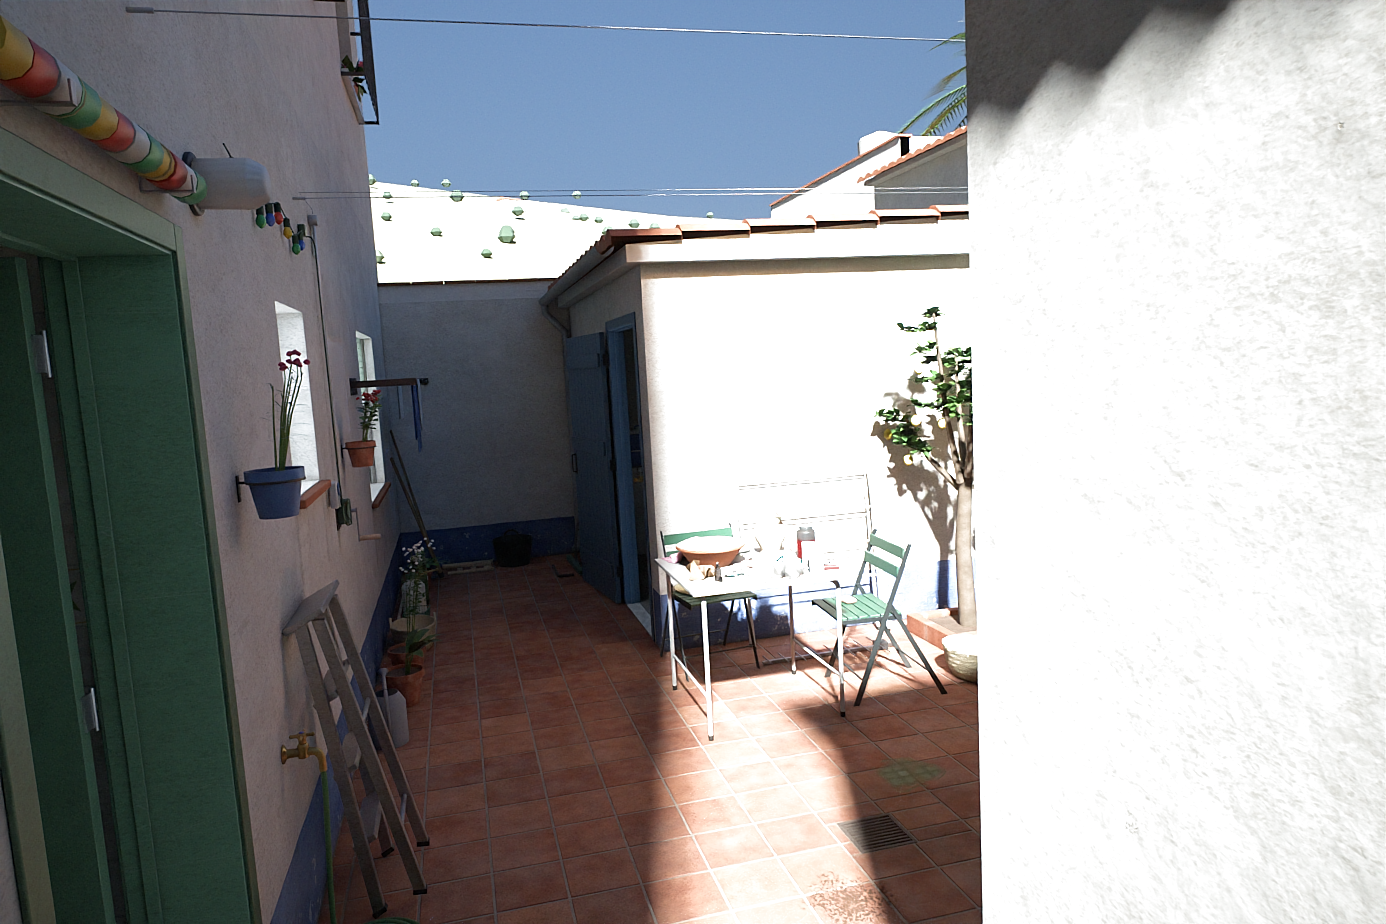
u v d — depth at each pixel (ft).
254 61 10.185
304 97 14.081
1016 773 4.683
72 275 6.251
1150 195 3.484
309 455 12.274
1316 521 2.919
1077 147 3.855
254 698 7.728
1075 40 3.814
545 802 11.947
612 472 21.420
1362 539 2.774
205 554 6.664
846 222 18.234
